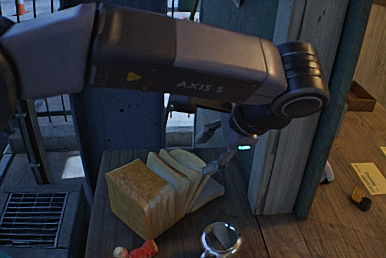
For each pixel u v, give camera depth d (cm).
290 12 42.0
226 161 42.8
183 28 22.9
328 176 75.3
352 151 90.4
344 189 76.2
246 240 60.4
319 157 56.1
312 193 61.3
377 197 75.2
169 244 57.2
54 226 144.1
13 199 150.4
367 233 65.3
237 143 37.4
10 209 144.8
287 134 54.8
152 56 20.8
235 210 66.4
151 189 53.8
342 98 49.2
